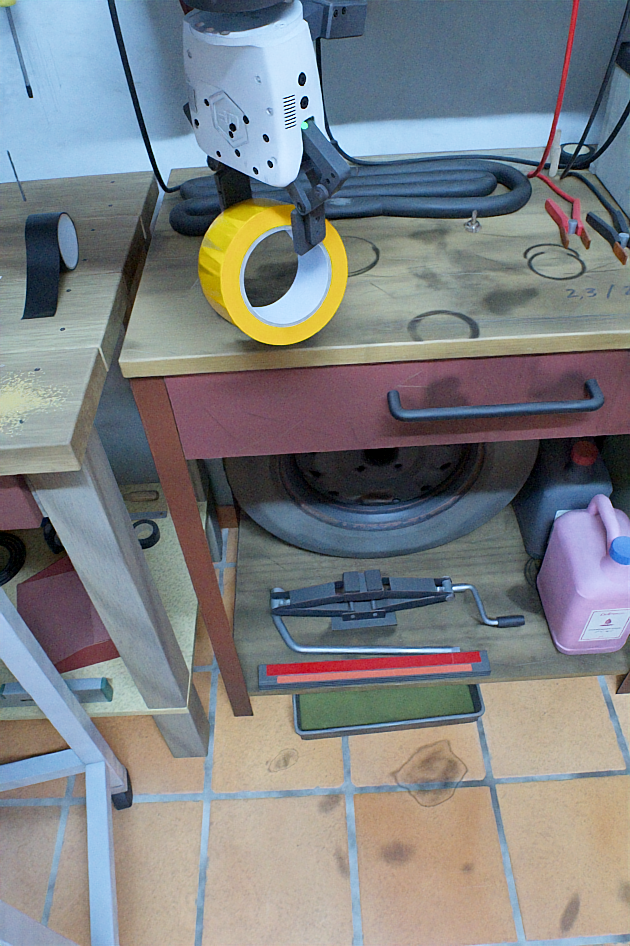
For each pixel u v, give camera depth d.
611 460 1.484
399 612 1.392
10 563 1.364
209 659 1.446
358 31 0.497
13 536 1.410
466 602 1.400
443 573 1.451
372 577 1.326
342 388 0.758
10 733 1.352
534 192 0.926
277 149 0.468
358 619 1.378
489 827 1.191
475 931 1.084
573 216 0.849
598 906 1.097
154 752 1.314
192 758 1.303
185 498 0.883
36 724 1.363
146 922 1.116
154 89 0.978
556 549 1.268
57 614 1.280
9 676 1.199
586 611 1.187
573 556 1.196
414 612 1.390
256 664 1.329
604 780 1.234
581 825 1.184
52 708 0.954
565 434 0.819
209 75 0.463
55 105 0.988
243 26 0.428
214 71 0.457
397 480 1.338
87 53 0.940
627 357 0.738
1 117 0.996
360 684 1.290
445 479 1.364
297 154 0.477
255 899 1.133
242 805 1.239
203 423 0.789
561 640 1.279
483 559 1.470
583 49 0.954
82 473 0.732
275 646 1.354
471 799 1.226
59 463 0.648
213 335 0.733
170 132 1.023
